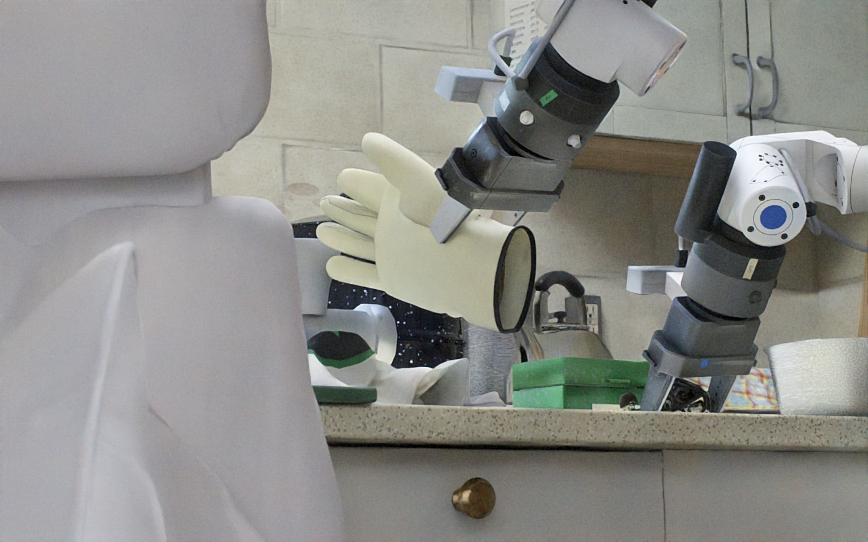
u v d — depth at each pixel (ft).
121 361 3.185
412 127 15.521
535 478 7.113
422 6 15.668
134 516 3.156
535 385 9.039
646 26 7.037
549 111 7.168
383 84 15.450
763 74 15.714
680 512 7.378
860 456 7.762
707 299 8.246
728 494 7.478
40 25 5.050
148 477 3.204
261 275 5.050
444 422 6.801
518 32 15.624
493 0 15.889
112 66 5.046
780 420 7.404
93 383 3.115
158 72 5.052
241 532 4.459
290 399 4.963
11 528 3.116
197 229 5.063
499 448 7.201
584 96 7.142
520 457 7.096
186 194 5.141
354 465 6.815
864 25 16.242
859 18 16.226
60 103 5.038
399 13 15.573
